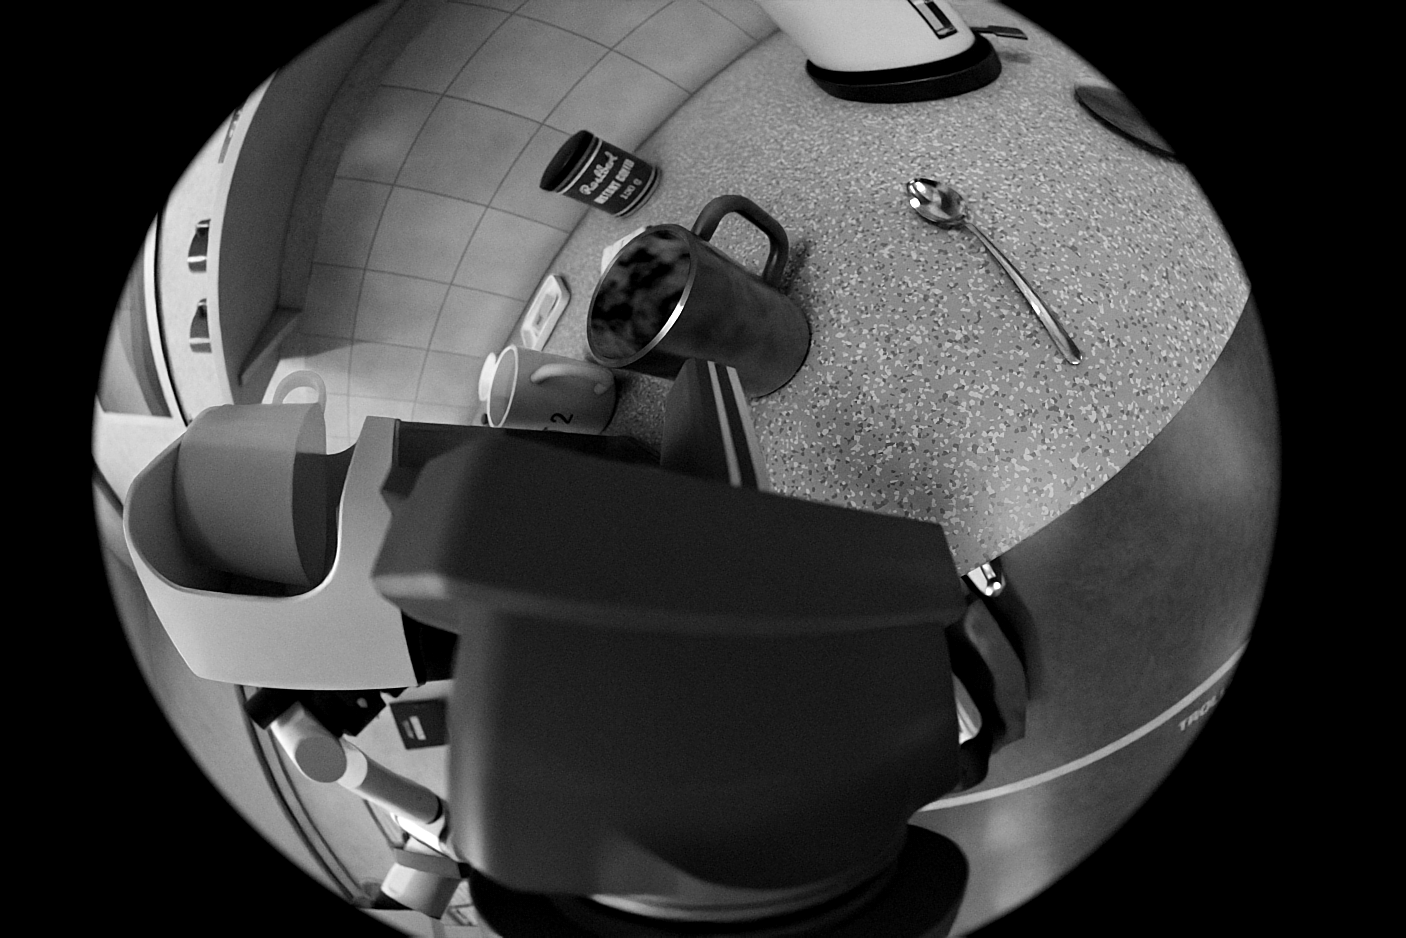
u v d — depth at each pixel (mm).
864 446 174
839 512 61
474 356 604
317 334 382
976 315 131
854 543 58
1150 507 397
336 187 213
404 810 169
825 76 155
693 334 145
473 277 466
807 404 199
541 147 322
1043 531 642
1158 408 64
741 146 239
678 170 300
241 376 224
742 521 52
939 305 145
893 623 51
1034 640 595
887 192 156
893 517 66
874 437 171
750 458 80
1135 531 428
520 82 215
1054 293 99
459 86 182
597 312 185
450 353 572
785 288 211
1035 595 627
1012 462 121
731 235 244
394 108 162
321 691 177
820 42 100
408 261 383
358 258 329
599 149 262
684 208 286
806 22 80
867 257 171
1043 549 634
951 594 58
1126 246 58
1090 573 517
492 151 297
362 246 317
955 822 496
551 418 292
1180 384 51
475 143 275
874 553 58
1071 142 54
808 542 54
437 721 1353
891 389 165
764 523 53
